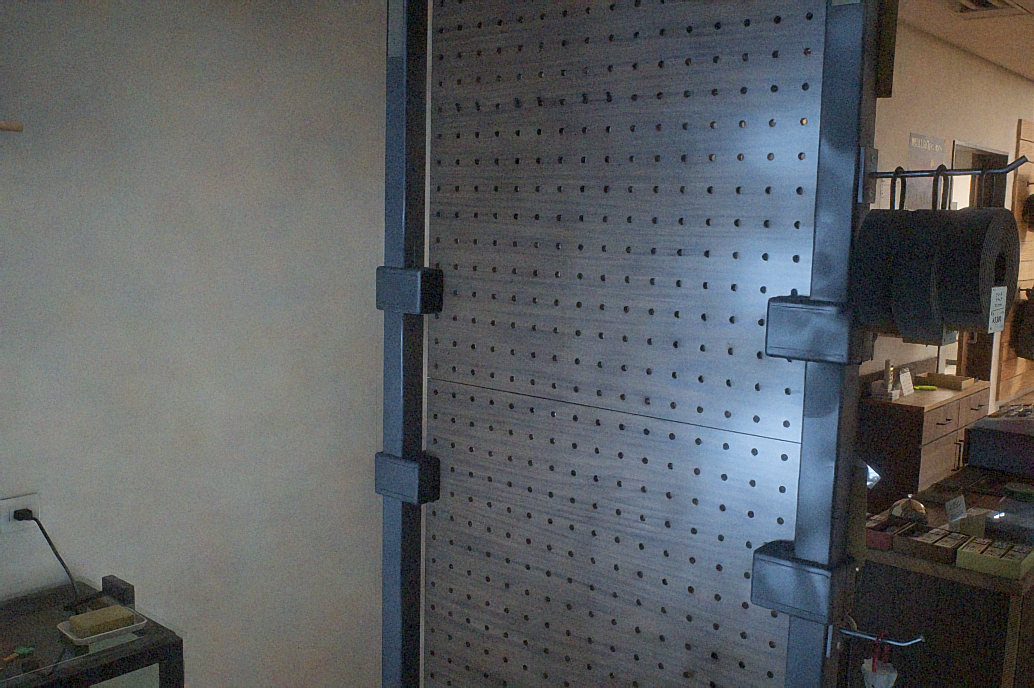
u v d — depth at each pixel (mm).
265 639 2186
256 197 2055
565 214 886
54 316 1764
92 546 1861
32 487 1764
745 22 762
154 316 1910
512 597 965
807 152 736
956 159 8273
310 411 2217
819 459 723
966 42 5004
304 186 2143
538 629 946
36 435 1761
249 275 2062
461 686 1021
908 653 1986
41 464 1773
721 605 814
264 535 2156
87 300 1807
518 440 944
